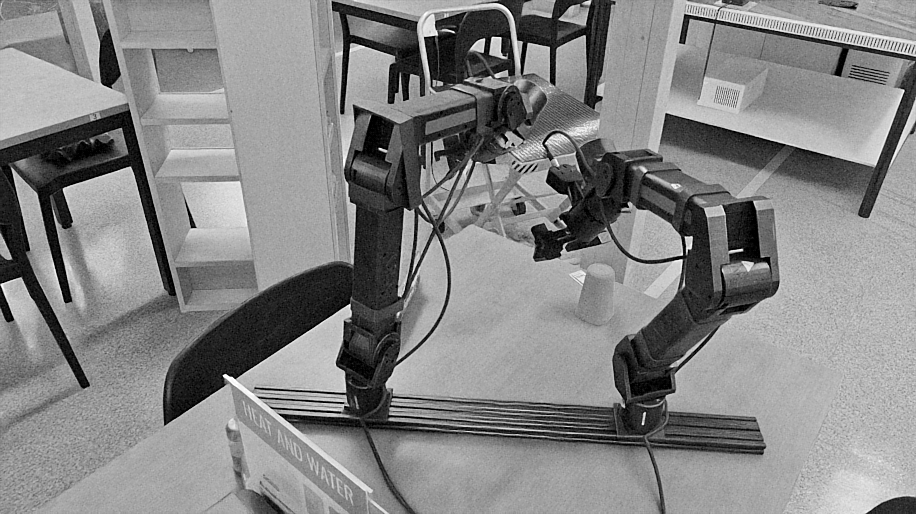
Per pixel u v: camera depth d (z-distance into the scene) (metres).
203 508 0.948
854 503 1.876
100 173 2.438
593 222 1.065
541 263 1.469
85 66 3.580
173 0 2.010
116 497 0.959
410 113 0.876
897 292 2.701
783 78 4.051
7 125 1.983
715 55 4.385
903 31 2.888
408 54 3.602
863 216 3.182
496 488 0.988
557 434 1.055
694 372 1.201
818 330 2.492
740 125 3.441
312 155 1.789
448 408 1.087
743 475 1.019
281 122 1.734
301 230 1.907
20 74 2.330
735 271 0.768
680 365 1.037
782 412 1.127
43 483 1.860
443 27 2.691
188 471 0.999
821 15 3.073
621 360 1.004
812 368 1.218
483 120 1.020
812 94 3.839
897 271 2.824
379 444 1.049
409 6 3.212
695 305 0.800
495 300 1.357
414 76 4.614
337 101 2.052
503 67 3.479
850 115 3.592
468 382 1.165
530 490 0.987
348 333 1.020
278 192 1.839
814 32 2.941
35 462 1.916
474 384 1.162
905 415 2.154
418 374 1.178
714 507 0.972
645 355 0.960
